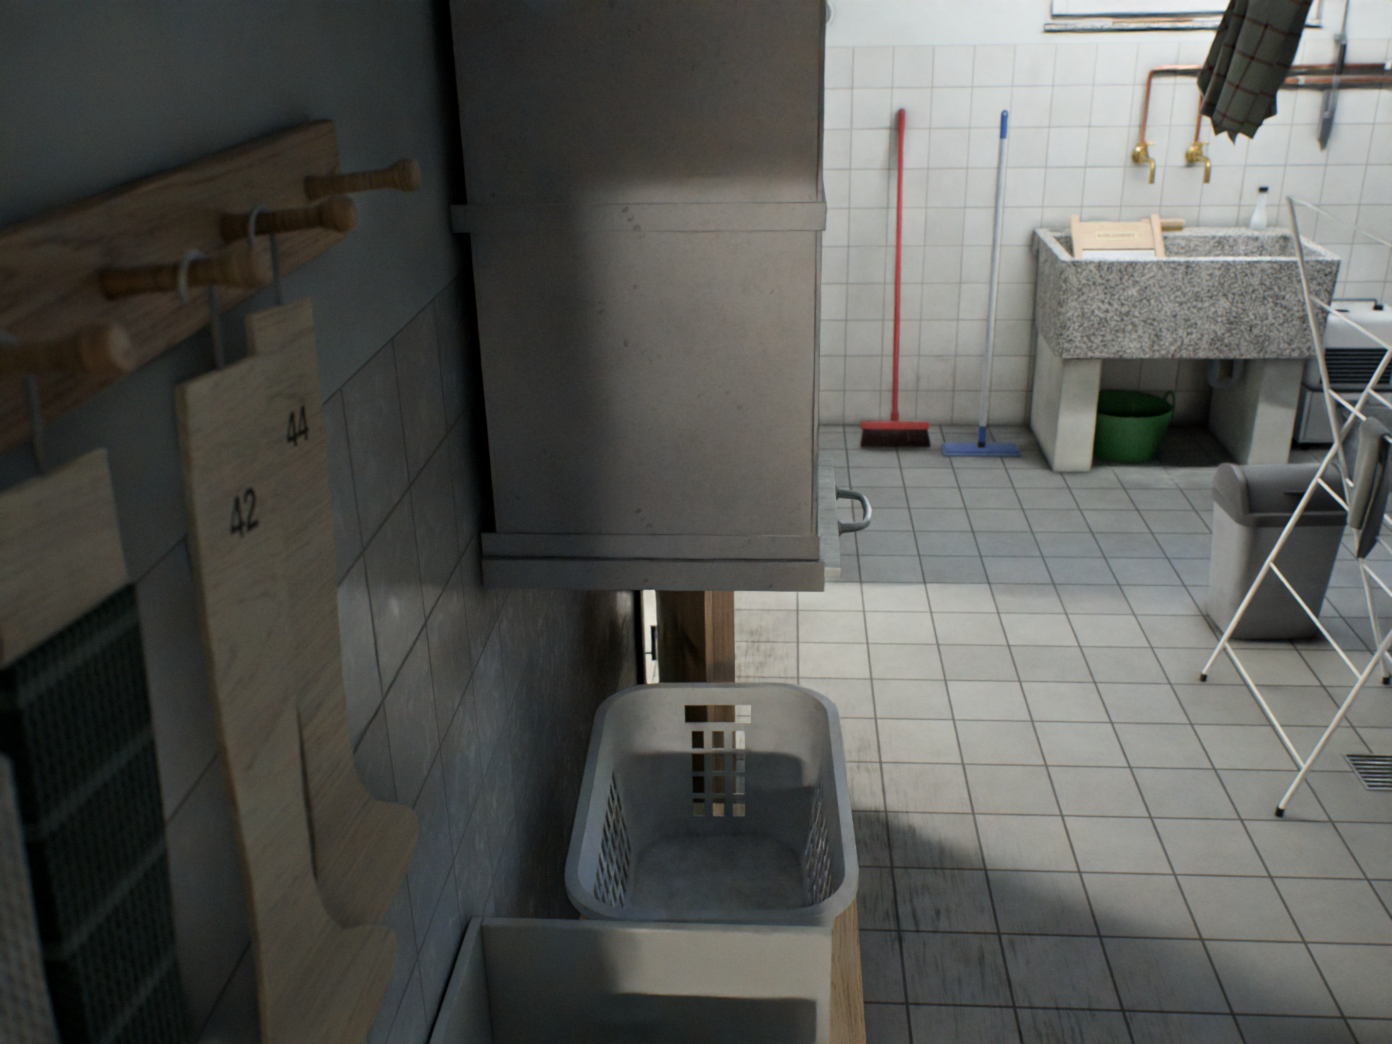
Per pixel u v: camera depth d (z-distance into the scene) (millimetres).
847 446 5227
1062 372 4770
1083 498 4687
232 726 702
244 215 797
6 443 579
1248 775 3103
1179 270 4537
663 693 2150
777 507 1510
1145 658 3623
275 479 755
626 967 1506
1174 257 4944
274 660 757
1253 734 3264
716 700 2151
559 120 1352
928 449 5179
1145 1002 2441
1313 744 3218
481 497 1563
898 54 4877
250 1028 898
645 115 1345
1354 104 4847
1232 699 3417
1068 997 2456
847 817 1817
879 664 3619
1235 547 3612
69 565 569
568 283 1420
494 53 1330
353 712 1106
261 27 903
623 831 2082
